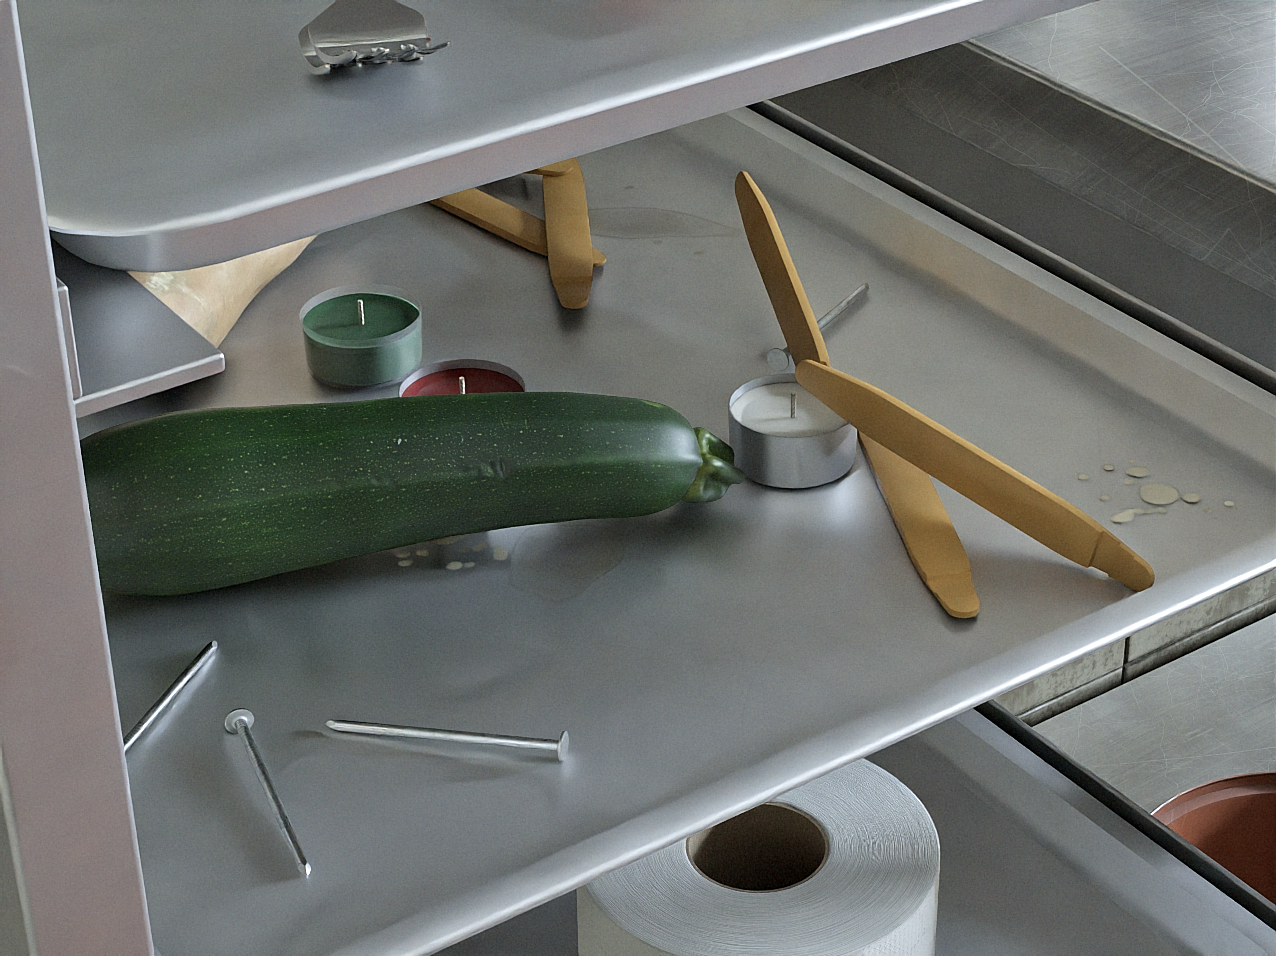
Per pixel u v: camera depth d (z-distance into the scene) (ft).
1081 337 2.790
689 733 2.269
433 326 2.897
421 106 1.853
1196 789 4.691
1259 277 2.872
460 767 2.233
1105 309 2.788
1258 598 6.061
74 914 1.680
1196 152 2.895
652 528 2.544
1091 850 3.059
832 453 2.585
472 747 2.257
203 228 1.632
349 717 2.295
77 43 1.961
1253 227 2.856
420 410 2.443
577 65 1.910
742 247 3.048
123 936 1.711
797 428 2.605
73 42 1.963
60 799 1.634
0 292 1.460
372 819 2.176
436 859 2.132
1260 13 3.218
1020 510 2.492
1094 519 2.546
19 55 1.407
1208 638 6.014
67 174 1.767
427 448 2.419
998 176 3.322
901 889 2.555
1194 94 3.015
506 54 1.930
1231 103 2.992
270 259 2.831
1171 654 5.957
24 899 1.654
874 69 3.328
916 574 2.470
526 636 2.395
